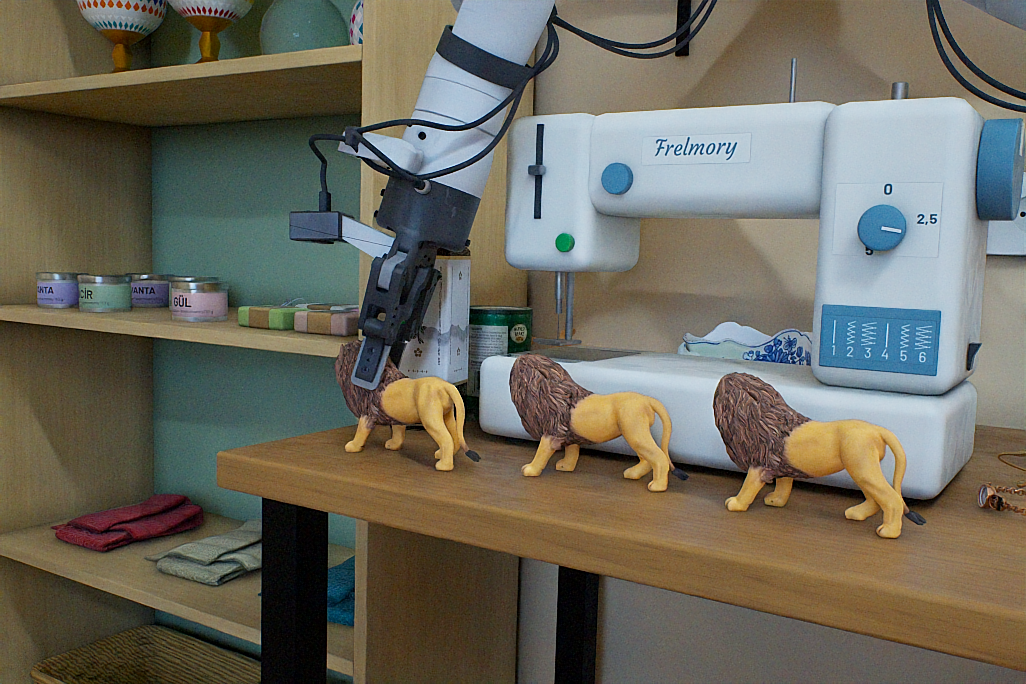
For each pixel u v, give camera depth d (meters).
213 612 1.229
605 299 1.272
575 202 0.818
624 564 0.584
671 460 0.758
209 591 1.302
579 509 0.634
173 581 1.336
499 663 1.327
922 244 0.662
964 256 0.663
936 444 0.651
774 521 0.619
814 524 0.615
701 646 1.232
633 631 1.283
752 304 1.166
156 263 1.715
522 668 1.383
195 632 1.726
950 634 0.487
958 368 0.678
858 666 1.127
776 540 0.577
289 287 1.543
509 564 1.329
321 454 0.777
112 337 1.667
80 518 1.527
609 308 1.270
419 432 0.882
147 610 1.773
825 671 1.148
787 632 1.170
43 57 1.524
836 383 0.707
